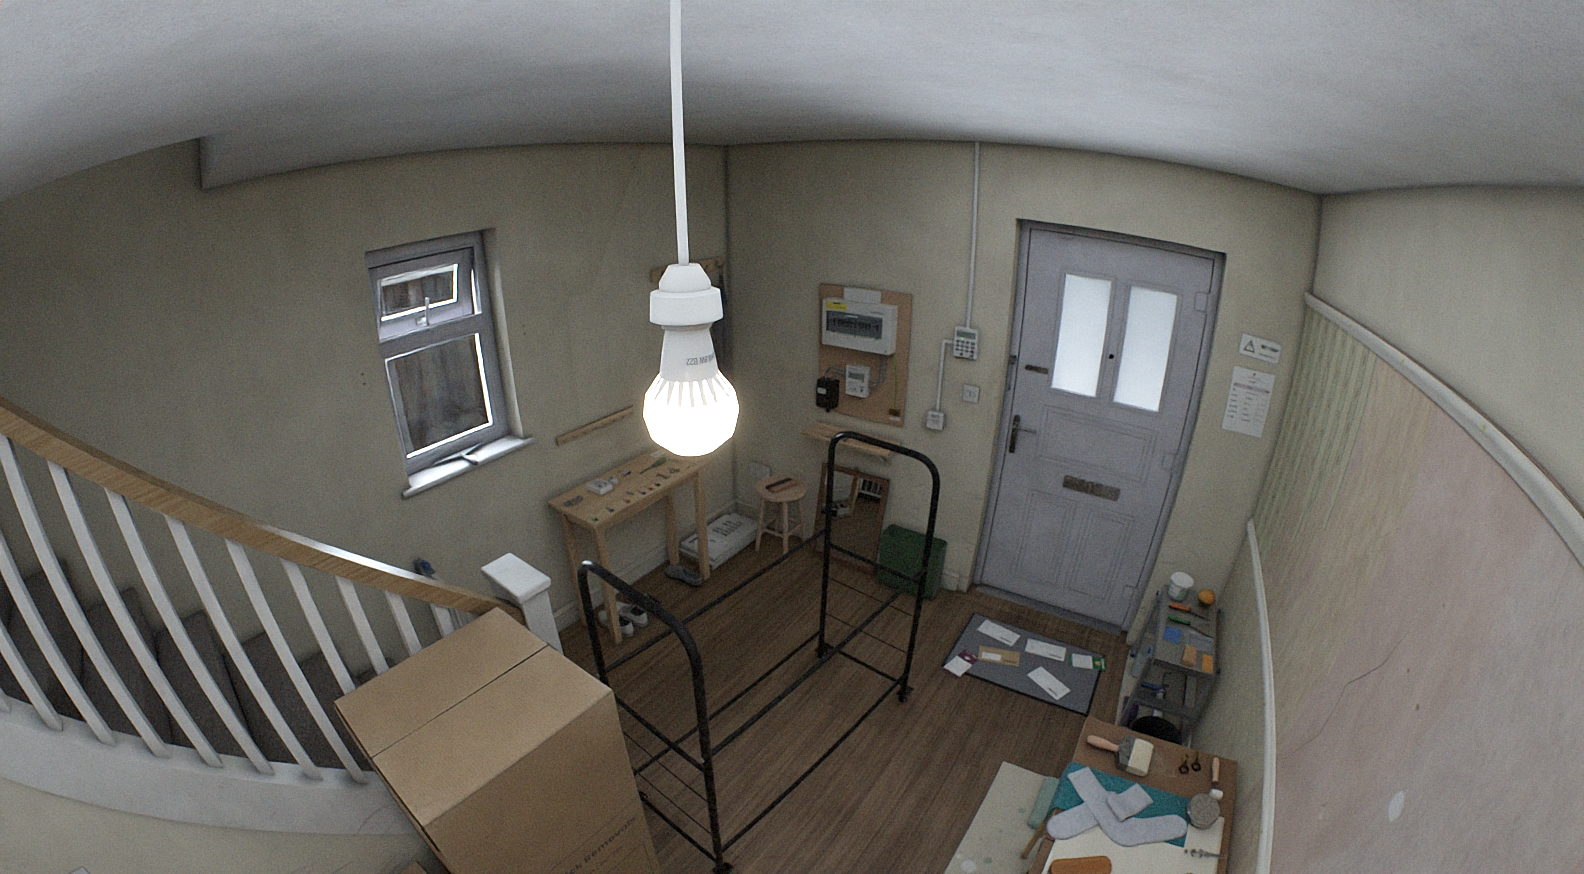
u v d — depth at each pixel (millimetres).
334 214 1744
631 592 1472
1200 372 2329
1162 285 2325
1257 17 375
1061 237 2547
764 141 3088
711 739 2493
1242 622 1941
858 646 3034
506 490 2703
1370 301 1150
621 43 823
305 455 1869
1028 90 1110
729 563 3750
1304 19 325
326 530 1990
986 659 2866
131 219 1115
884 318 3025
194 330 1415
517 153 2296
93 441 1150
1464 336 605
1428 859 314
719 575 3636
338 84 718
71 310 1002
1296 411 1844
